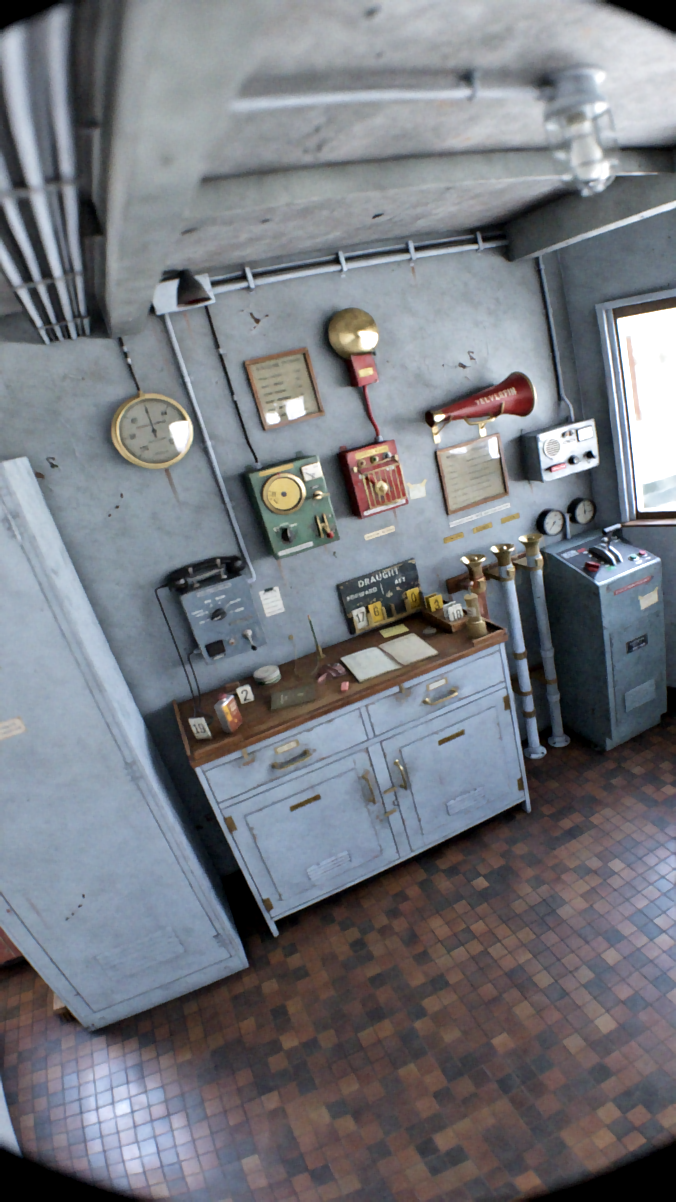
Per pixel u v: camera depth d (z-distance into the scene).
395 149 1.119
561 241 1.896
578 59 0.805
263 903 2.016
